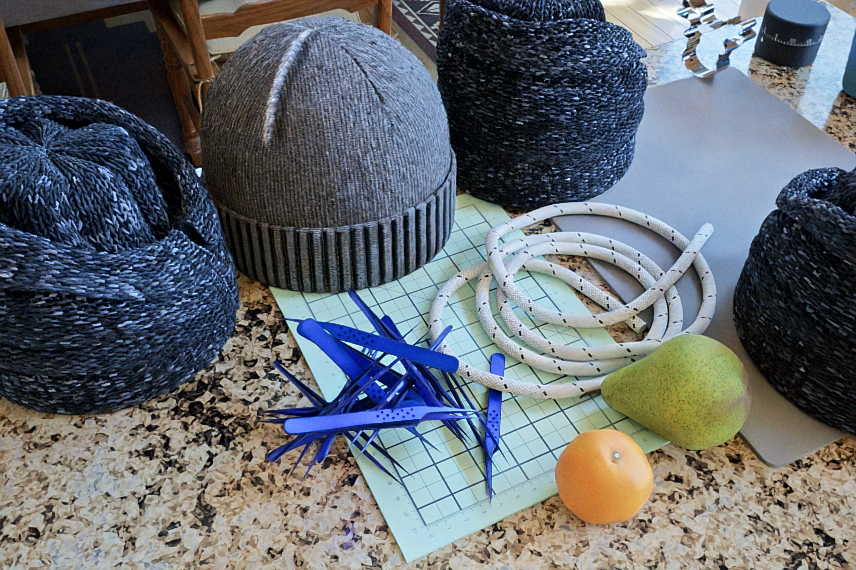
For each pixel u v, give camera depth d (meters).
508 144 0.705
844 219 0.517
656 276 0.681
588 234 0.712
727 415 0.529
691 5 0.877
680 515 0.544
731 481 0.562
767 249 0.593
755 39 0.977
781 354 0.593
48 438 0.580
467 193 0.768
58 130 0.577
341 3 1.685
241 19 1.618
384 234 0.642
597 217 0.744
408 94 0.610
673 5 2.958
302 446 0.578
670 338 0.619
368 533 0.533
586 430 0.586
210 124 0.620
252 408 0.600
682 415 0.530
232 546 0.525
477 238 0.725
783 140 0.829
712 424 0.530
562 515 0.543
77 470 0.563
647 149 0.816
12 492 0.550
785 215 0.604
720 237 0.727
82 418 0.592
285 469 0.565
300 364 0.629
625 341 0.648
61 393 0.576
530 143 0.705
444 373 0.605
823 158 0.808
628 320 0.653
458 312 0.664
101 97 2.500
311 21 0.615
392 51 0.614
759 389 0.611
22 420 0.590
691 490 0.557
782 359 0.592
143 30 2.783
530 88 0.673
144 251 0.550
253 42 0.610
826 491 0.557
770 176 0.788
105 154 0.560
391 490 0.551
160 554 0.521
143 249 0.549
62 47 2.700
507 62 0.663
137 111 2.451
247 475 0.561
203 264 0.583
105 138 0.574
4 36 1.443
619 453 0.516
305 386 0.578
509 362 0.629
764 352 0.610
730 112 0.862
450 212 0.696
